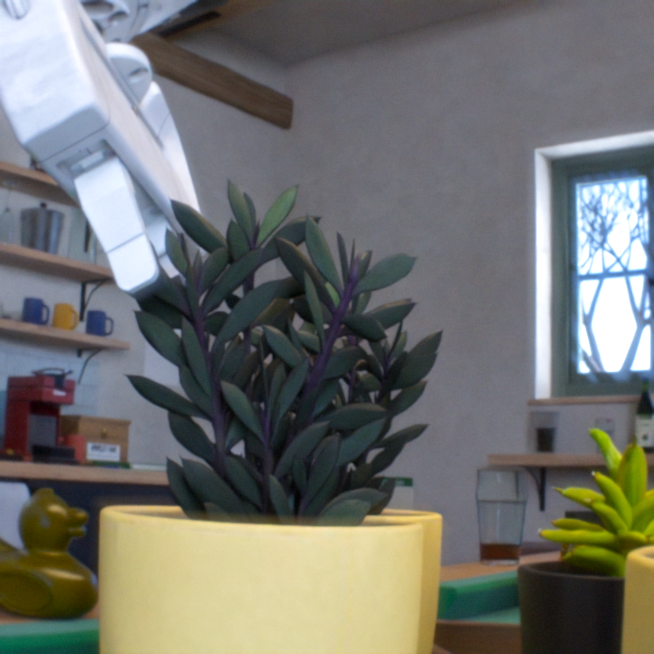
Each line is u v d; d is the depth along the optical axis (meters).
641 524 0.484
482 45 4.110
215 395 0.410
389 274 0.427
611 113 3.698
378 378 0.633
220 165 4.416
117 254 0.401
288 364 0.421
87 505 2.986
